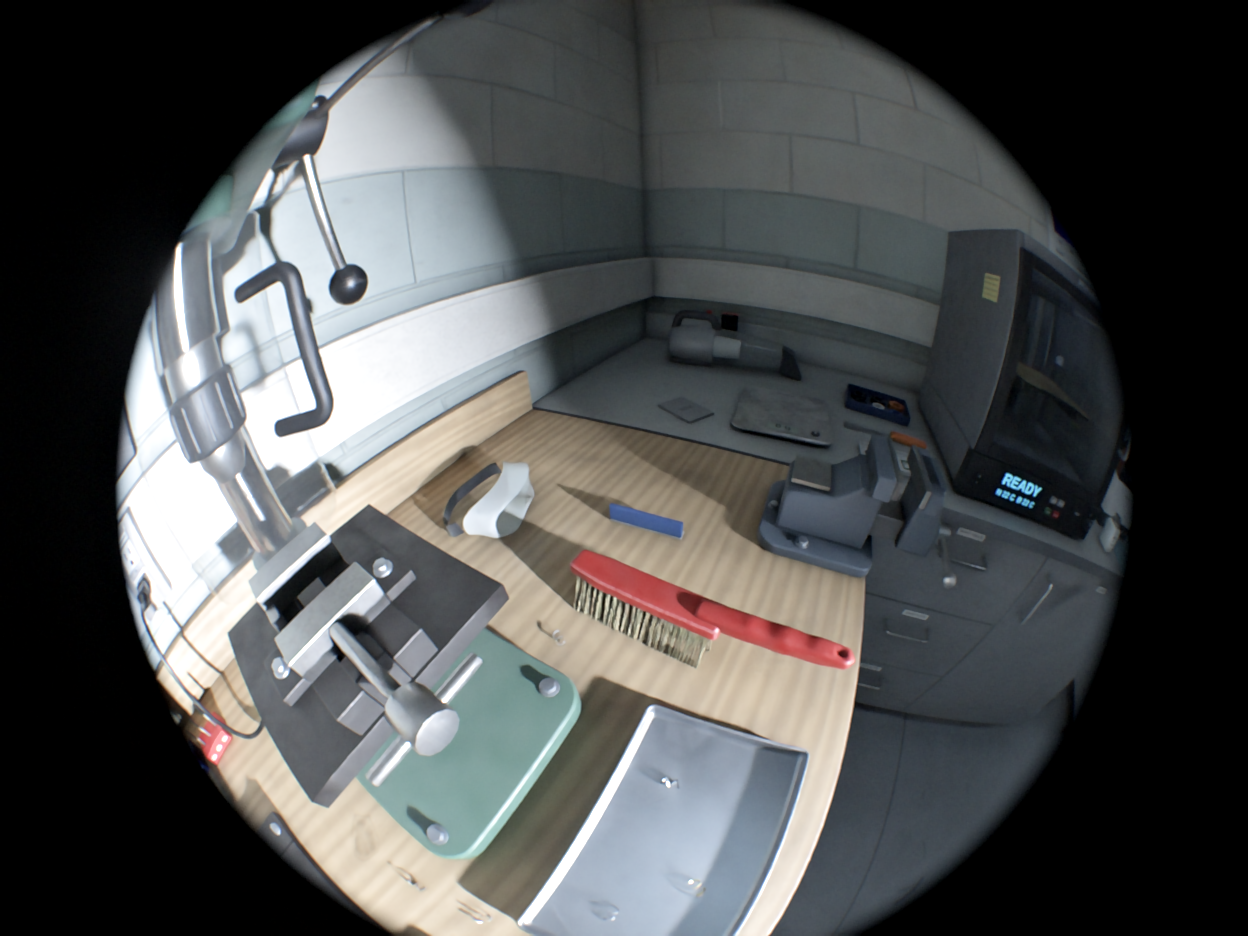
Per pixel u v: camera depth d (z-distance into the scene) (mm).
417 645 158
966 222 540
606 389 874
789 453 627
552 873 164
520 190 578
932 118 371
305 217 267
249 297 74
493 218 555
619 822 211
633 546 466
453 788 208
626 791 233
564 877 168
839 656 251
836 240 805
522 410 775
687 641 329
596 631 368
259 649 150
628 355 1088
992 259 336
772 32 405
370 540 240
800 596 387
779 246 899
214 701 204
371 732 129
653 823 209
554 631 369
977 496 479
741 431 693
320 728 122
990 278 360
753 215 877
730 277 985
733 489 551
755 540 464
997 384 378
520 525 502
